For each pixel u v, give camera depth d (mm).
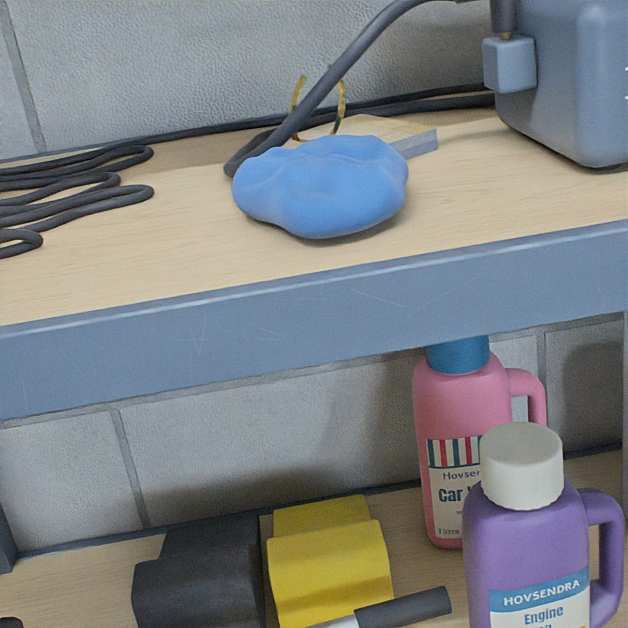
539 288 430
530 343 905
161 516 941
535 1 514
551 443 604
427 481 817
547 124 525
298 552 723
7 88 743
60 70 742
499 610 631
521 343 904
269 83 766
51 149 768
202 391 884
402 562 839
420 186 530
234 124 735
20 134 760
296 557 717
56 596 862
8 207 591
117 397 429
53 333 411
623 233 423
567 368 923
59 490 913
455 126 651
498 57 516
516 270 425
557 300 434
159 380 427
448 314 431
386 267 419
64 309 429
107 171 660
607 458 941
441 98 700
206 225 518
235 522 902
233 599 710
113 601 845
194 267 457
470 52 775
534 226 444
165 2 729
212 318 417
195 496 936
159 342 419
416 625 764
